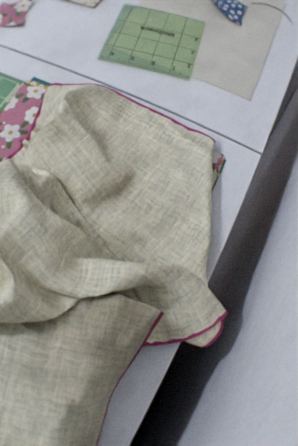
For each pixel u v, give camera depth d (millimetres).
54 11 526
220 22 541
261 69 512
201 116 473
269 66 516
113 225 399
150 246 399
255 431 218
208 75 498
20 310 285
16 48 494
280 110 1013
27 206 301
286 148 680
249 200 924
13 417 280
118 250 402
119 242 400
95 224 405
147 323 330
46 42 501
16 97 459
